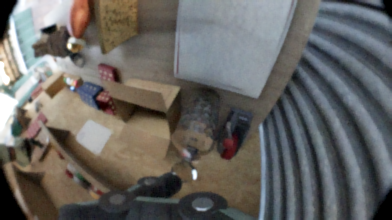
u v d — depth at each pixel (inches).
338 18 6.01
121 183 13.51
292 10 6.39
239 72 11.65
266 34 8.56
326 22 8.05
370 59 2.93
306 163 9.93
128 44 12.42
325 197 5.00
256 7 7.29
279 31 8.00
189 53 11.47
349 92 5.83
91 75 17.61
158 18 9.98
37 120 12.80
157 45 12.04
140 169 15.94
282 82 11.60
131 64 14.35
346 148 5.04
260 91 12.39
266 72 10.87
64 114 18.66
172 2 8.74
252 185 16.04
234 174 17.42
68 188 9.00
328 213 3.55
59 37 9.99
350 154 4.40
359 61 4.32
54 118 16.77
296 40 8.33
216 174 17.25
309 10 5.97
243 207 13.35
